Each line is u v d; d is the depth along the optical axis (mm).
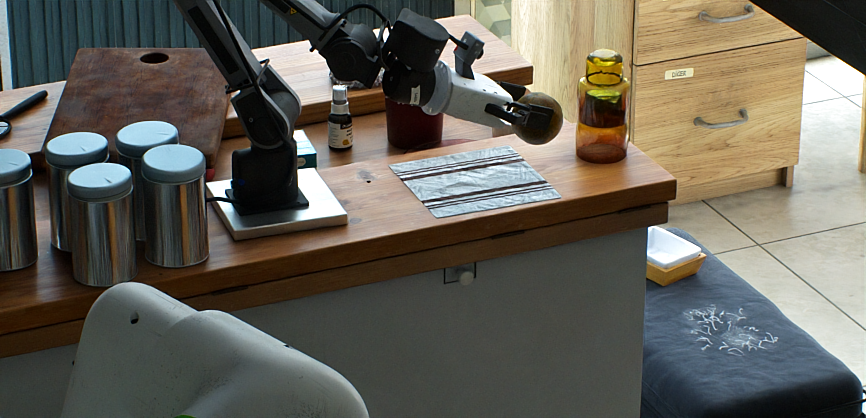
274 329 3434
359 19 5428
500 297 3571
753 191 5511
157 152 3314
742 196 5488
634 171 3606
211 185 3521
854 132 5801
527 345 3626
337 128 3730
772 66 5355
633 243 3632
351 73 3343
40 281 3292
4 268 3314
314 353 3477
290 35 5367
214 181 3655
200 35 3371
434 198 3521
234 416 1907
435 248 3461
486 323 3580
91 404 2055
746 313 4052
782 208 5434
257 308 3409
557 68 5557
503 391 3642
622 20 5225
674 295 4102
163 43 5255
